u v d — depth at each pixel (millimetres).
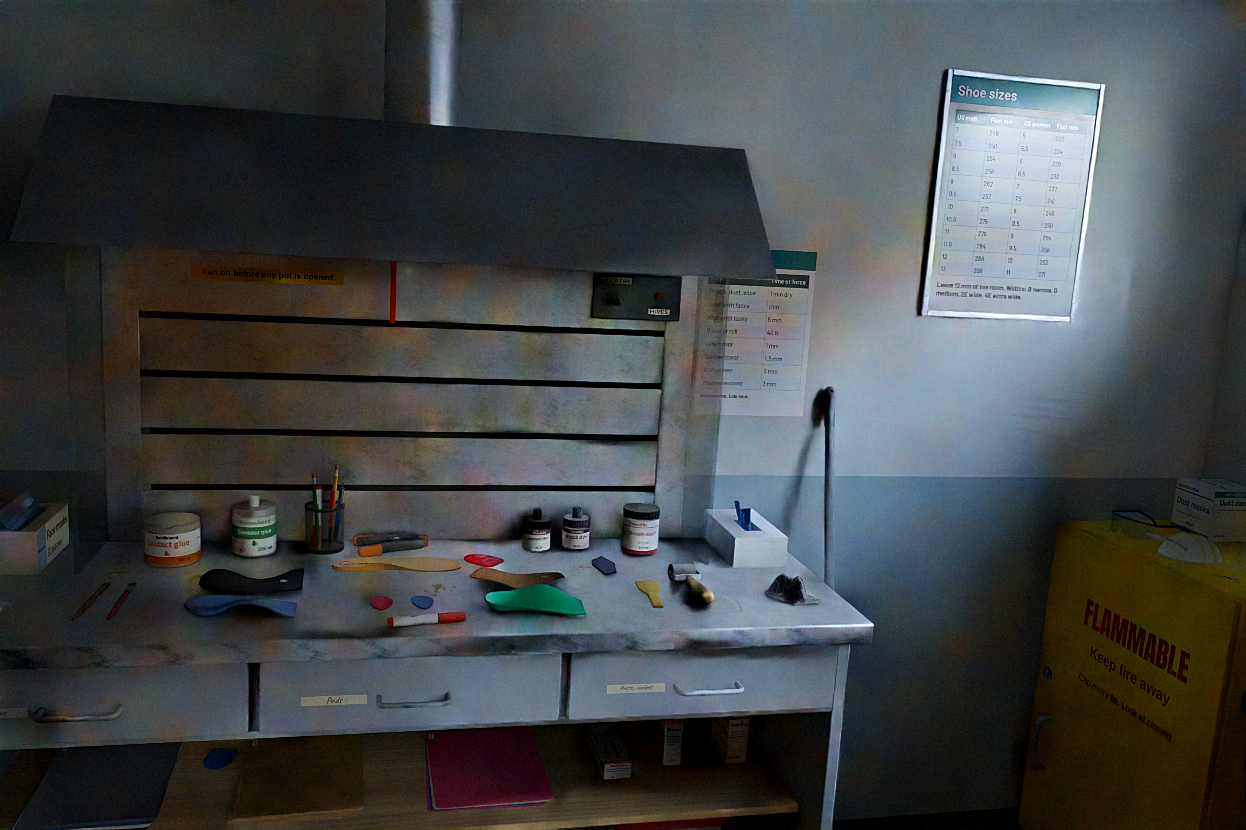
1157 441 2800
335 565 2097
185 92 2145
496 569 2085
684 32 2339
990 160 2543
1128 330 2719
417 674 1827
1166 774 2312
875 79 2453
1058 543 2698
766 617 1971
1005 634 2806
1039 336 2667
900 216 2528
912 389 2617
